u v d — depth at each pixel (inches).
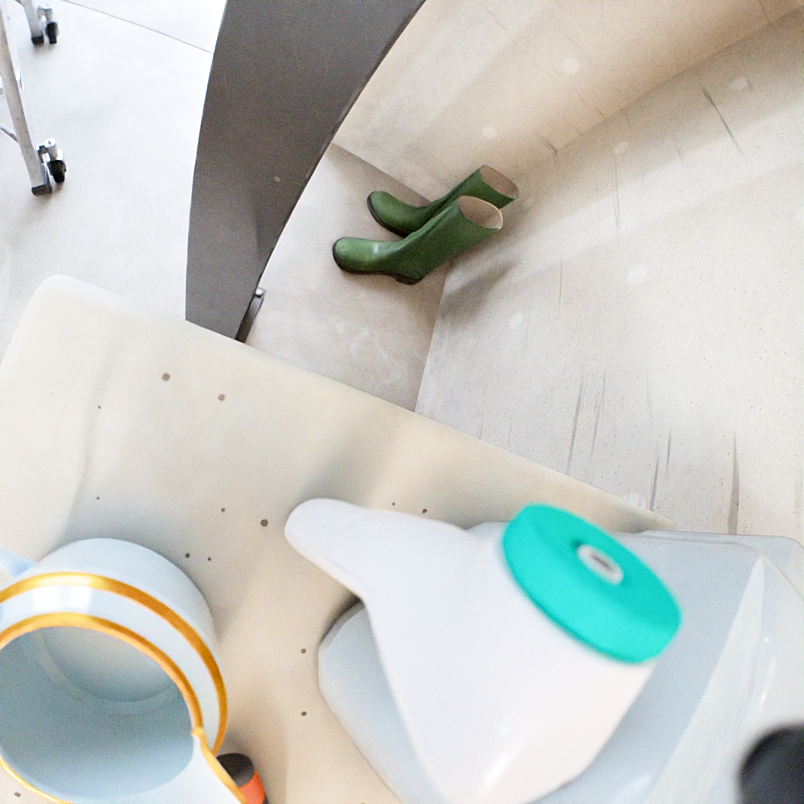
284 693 5.98
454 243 34.78
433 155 40.06
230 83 7.99
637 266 22.72
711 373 16.71
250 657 5.78
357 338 40.08
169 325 5.71
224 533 5.87
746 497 13.56
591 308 25.55
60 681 3.82
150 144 28.81
